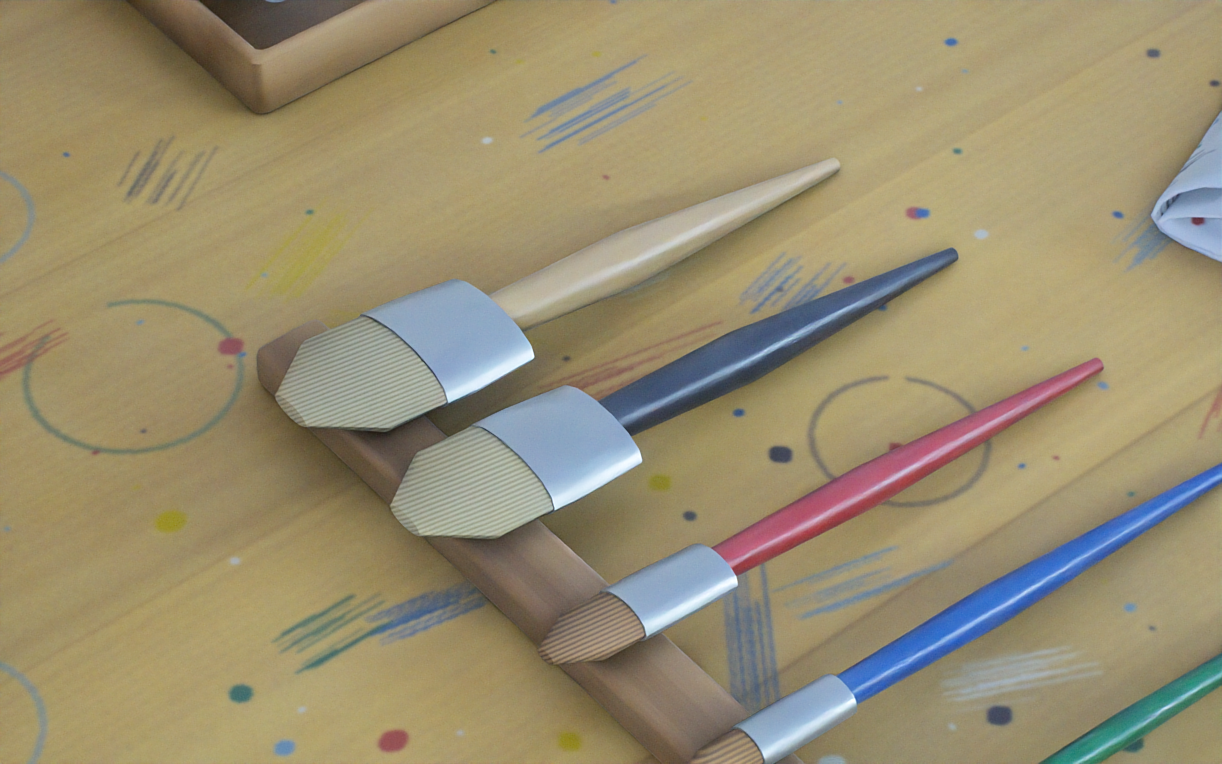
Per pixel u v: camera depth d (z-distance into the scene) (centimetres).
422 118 98.9
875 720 82.7
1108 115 99.6
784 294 93.7
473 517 83.9
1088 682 83.7
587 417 86.7
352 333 88.4
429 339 88.3
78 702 82.6
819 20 102.6
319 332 90.2
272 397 90.4
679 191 96.8
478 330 88.9
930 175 97.5
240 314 92.7
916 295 93.8
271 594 85.3
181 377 90.9
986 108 99.7
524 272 94.1
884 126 99.0
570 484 85.2
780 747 79.3
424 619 84.8
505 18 102.4
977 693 83.4
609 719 82.5
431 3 100.8
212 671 83.4
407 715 82.5
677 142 98.3
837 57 101.3
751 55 101.3
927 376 91.4
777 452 89.2
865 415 90.3
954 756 81.9
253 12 101.5
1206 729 82.7
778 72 100.7
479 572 84.7
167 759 81.4
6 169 96.9
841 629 84.8
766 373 90.3
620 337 92.3
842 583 85.9
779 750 79.3
